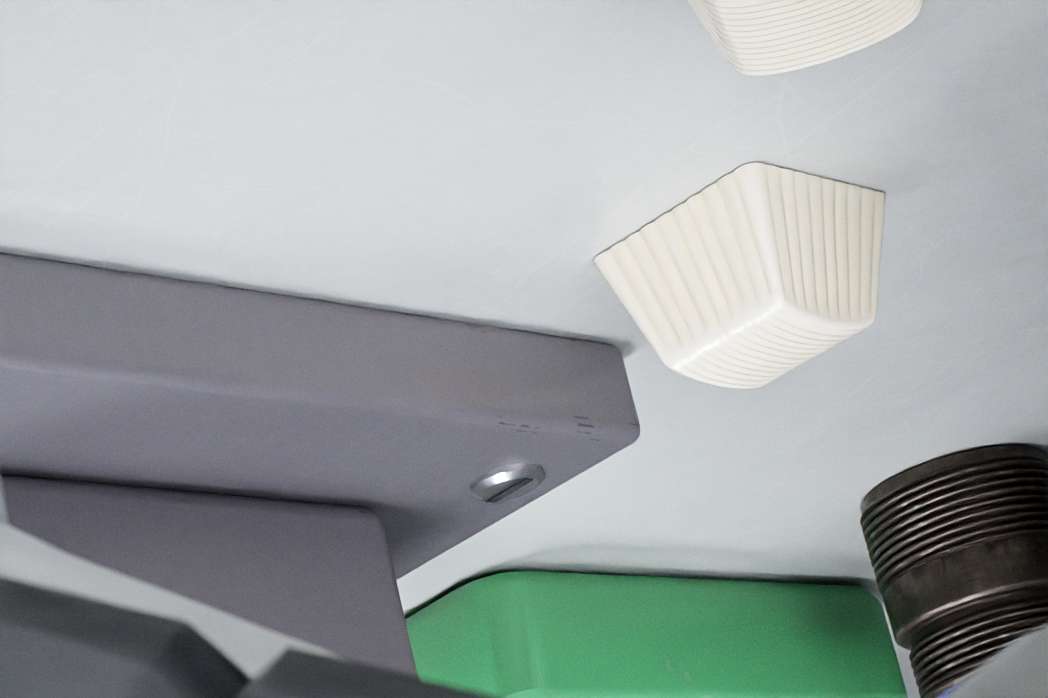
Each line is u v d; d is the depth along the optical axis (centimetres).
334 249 34.8
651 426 42.7
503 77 31.7
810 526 48.8
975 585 46.0
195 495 37.0
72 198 32.2
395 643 38.1
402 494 38.9
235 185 32.7
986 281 40.2
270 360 34.9
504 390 37.4
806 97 33.7
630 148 34.0
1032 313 41.7
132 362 33.5
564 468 39.3
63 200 32.2
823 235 35.7
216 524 36.9
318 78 30.8
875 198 36.5
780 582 51.4
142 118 30.8
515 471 38.7
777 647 50.1
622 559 48.3
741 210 35.1
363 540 38.5
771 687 49.6
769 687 49.6
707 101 33.3
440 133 32.6
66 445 34.9
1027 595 46.1
